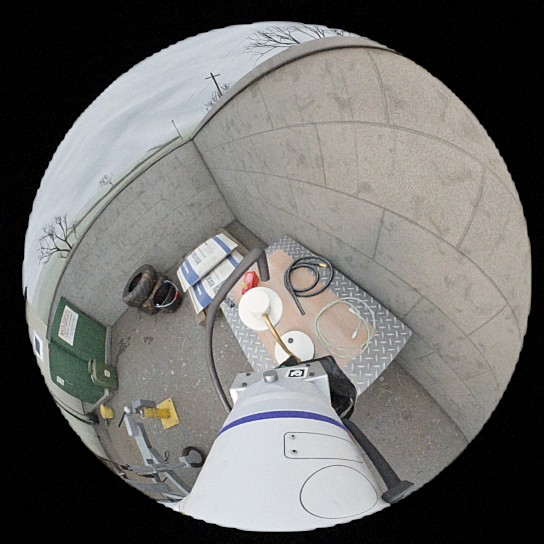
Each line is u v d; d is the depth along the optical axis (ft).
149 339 4.996
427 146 0.527
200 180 5.832
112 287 5.634
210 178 6.022
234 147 2.686
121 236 4.954
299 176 1.909
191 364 3.980
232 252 5.074
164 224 5.985
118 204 4.211
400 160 0.783
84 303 4.671
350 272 2.420
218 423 2.835
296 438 0.177
